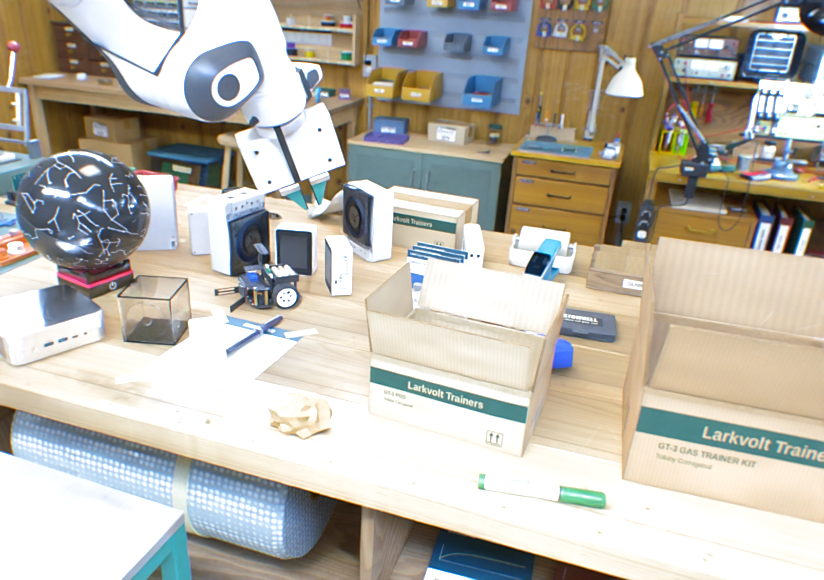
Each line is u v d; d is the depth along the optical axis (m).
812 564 0.672
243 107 0.908
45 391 0.875
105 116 4.086
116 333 1.023
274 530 0.998
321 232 1.476
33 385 0.886
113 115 4.129
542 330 0.888
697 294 0.871
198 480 1.022
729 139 3.166
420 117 3.789
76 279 1.125
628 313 1.180
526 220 3.201
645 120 3.426
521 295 0.900
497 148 3.551
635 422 0.741
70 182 1.023
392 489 0.743
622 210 3.565
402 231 1.404
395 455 0.793
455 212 1.377
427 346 0.776
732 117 3.126
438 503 0.730
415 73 3.647
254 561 1.209
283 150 0.958
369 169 3.575
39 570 0.695
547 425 0.864
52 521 0.757
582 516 0.717
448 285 0.933
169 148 4.065
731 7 3.120
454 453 0.802
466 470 0.775
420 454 0.797
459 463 0.786
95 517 0.766
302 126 0.957
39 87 3.899
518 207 3.188
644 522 0.713
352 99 3.768
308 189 4.194
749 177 2.679
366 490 0.756
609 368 1.003
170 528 0.761
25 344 0.919
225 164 3.670
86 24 0.773
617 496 0.748
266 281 1.139
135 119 4.114
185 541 0.797
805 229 2.823
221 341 0.874
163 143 4.399
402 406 0.839
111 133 4.009
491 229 3.494
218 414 0.849
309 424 0.808
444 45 3.412
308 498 1.079
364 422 0.849
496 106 3.621
